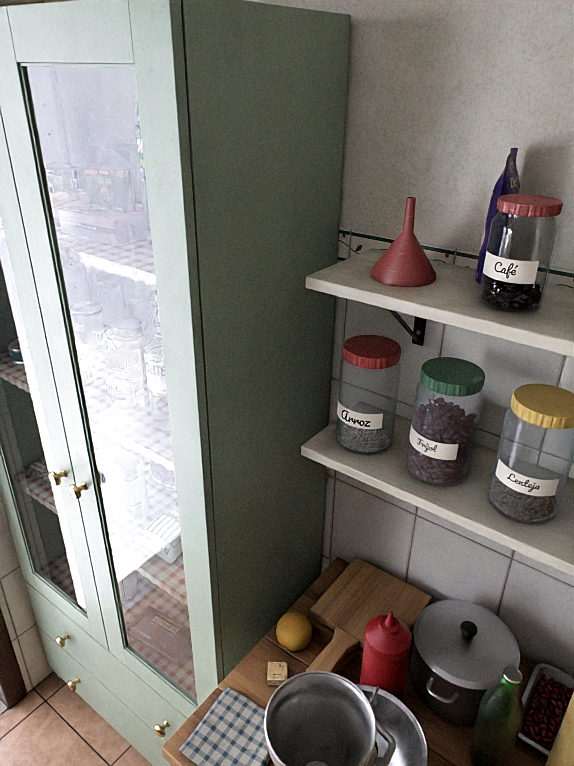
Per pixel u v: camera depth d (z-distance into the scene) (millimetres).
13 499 1550
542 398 836
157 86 704
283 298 990
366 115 971
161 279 834
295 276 999
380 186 1003
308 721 787
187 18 671
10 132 926
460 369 914
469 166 901
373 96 952
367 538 1343
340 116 967
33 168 924
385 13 892
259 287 927
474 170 898
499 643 1058
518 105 829
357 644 1144
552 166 831
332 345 1176
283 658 1166
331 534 1418
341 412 1022
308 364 1122
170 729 1471
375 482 977
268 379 1026
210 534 1025
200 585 1099
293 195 928
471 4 817
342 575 1291
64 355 1088
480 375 897
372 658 996
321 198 993
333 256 1079
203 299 831
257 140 824
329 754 785
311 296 1059
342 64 930
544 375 948
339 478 1326
